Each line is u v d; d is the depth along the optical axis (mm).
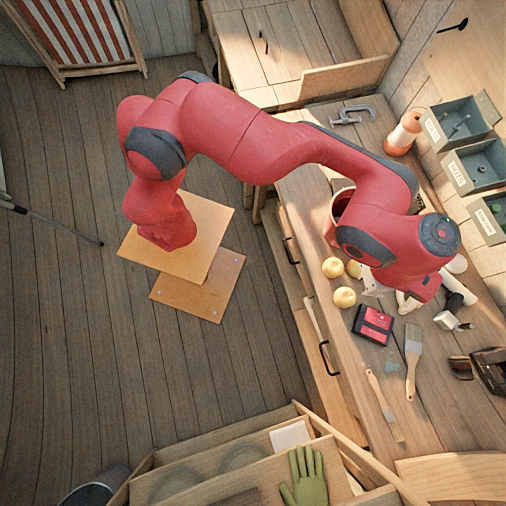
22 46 2164
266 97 1214
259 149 458
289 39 1318
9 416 1589
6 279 1791
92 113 2187
